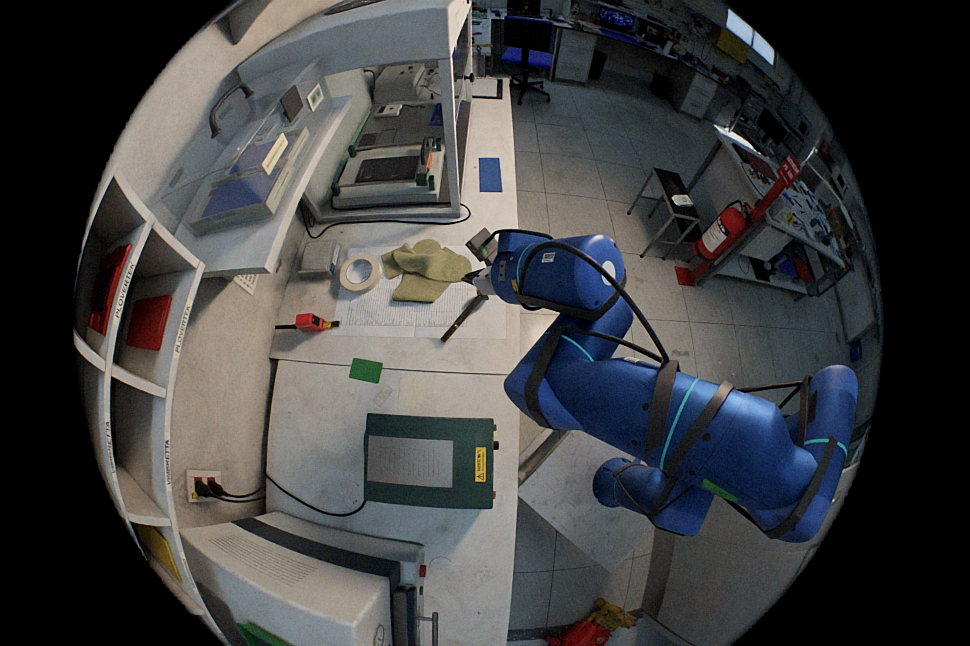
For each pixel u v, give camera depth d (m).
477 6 2.076
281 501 0.607
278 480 0.627
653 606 0.931
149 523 0.109
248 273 0.339
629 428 0.272
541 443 1.294
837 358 1.524
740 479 0.171
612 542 0.734
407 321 0.782
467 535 0.603
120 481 0.110
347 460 0.658
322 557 0.403
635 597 1.078
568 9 1.887
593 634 0.888
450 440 0.589
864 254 1.010
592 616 0.992
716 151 1.347
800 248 1.816
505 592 0.546
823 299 1.768
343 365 0.745
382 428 0.602
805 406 0.176
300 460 0.651
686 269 1.779
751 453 0.169
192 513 0.345
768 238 1.177
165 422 0.203
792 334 1.625
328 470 0.647
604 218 1.908
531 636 1.023
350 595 0.296
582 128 2.290
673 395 0.250
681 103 2.471
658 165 2.164
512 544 0.594
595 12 1.984
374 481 0.562
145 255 0.218
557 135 2.230
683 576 0.837
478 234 0.503
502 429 0.692
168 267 0.256
